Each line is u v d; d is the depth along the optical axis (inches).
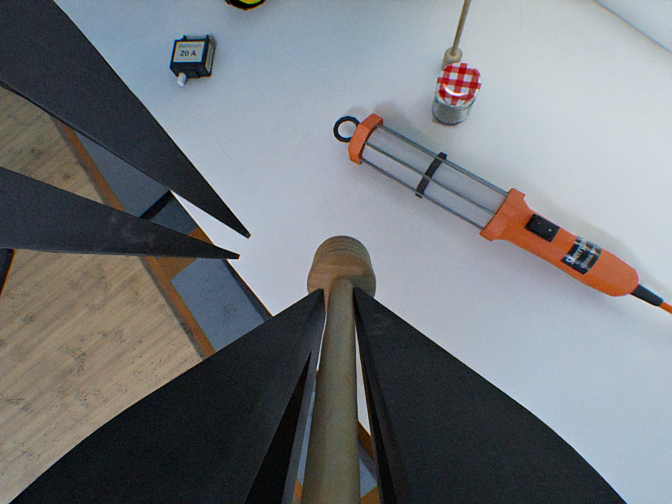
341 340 2.65
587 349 14.53
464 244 15.99
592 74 16.52
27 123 20.05
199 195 3.39
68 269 18.00
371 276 4.09
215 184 18.34
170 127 19.35
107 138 3.03
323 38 18.95
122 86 3.01
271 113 18.60
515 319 15.13
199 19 20.36
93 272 17.76
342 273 4.07
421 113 17.39
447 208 15.34
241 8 19.29
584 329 14.68
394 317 2.99
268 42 19.41
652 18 15.75
